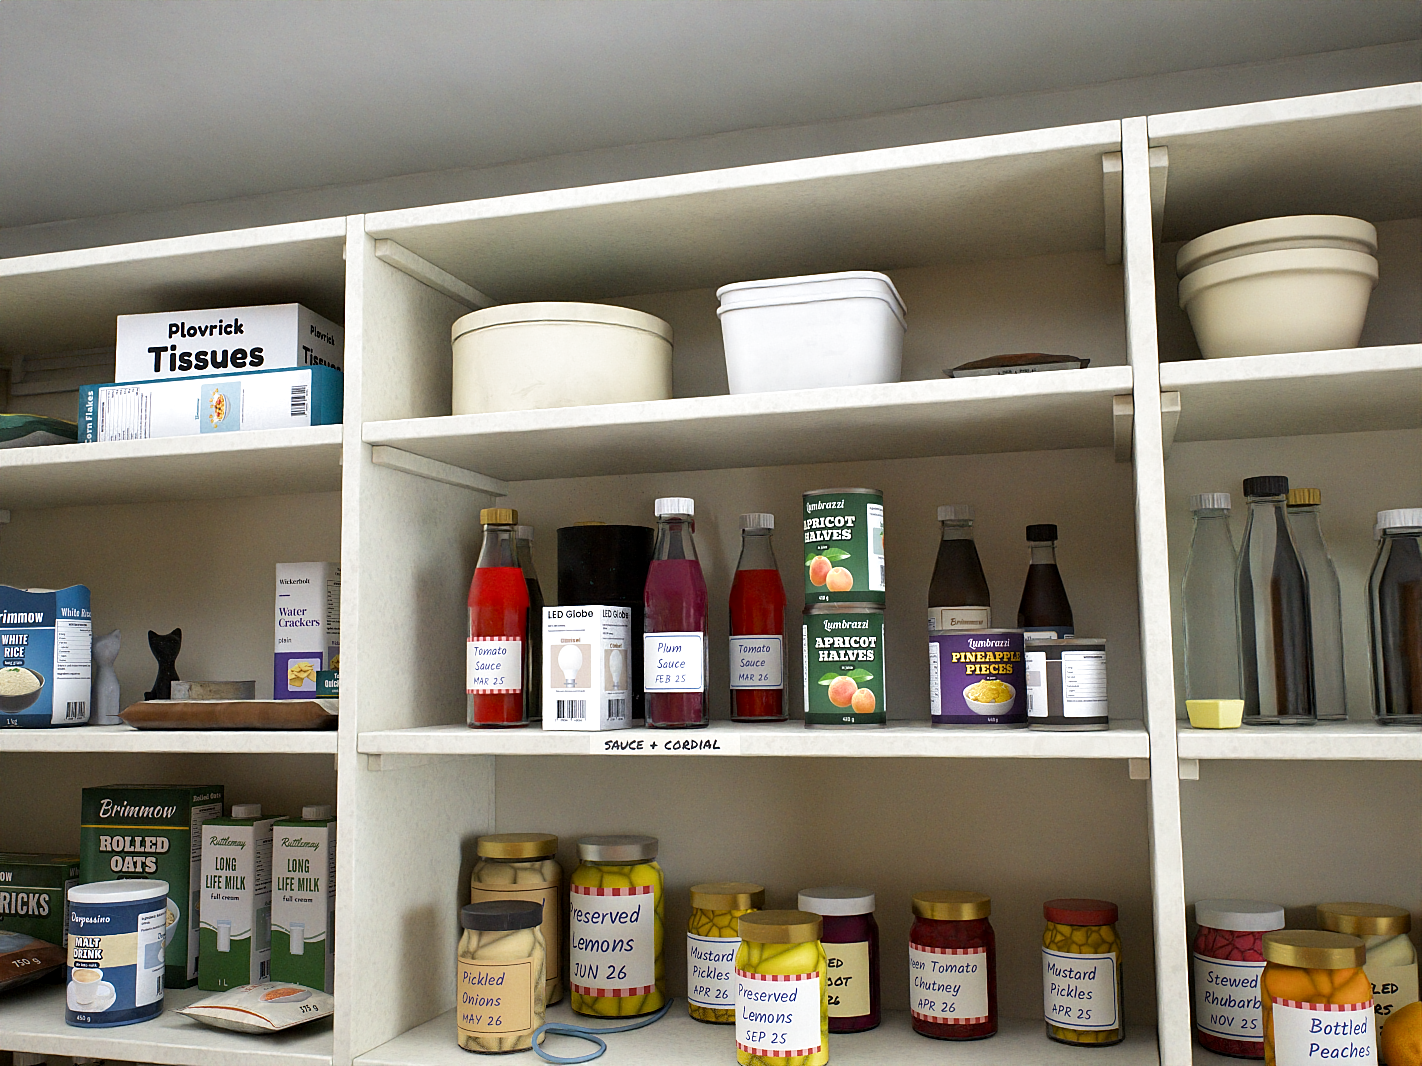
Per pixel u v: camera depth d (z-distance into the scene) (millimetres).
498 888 1407
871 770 1423
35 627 1480
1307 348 1151
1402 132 1103
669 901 1474
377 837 1298
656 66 1320
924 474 1437
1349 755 1020
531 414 1248
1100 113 1399
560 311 1295
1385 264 1324
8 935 1518
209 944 1515
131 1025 1367
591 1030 1309
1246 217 1308
